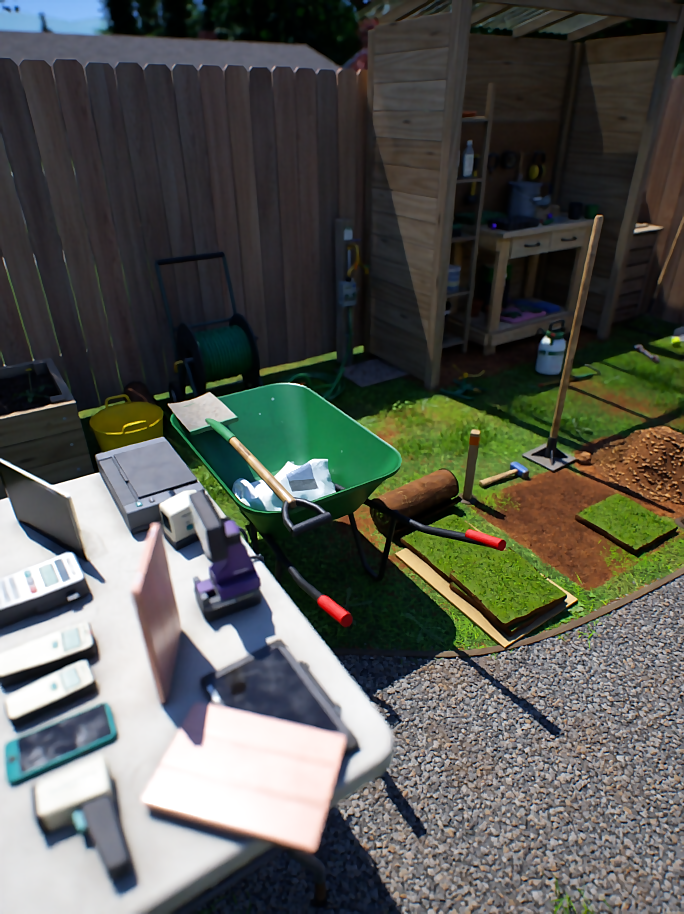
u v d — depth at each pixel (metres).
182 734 0.905
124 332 3.446
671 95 4.436
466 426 3.316
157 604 0.943
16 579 1.173
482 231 4.013
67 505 1.213
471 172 3.784
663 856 1.455
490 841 1.487
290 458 2.421
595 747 1.704
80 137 2.914
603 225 4.434
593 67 4.162
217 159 3.304
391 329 4.011
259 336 3.938
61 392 2.832
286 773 0.849
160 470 1.476
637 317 4.835
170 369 3.700
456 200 4.199
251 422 2.419
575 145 4.443
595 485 2.877
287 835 0.776
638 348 4.415
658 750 1.689
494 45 3.848
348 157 3.721
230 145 3.315
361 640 2.045
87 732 0.922
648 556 2.420
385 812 1.548
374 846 1.478
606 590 2.252
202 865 0.770
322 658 1.059
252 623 1.132
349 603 2.194
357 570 2.356
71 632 1.072
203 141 3.224
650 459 2.820
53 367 3.105
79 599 1.189
